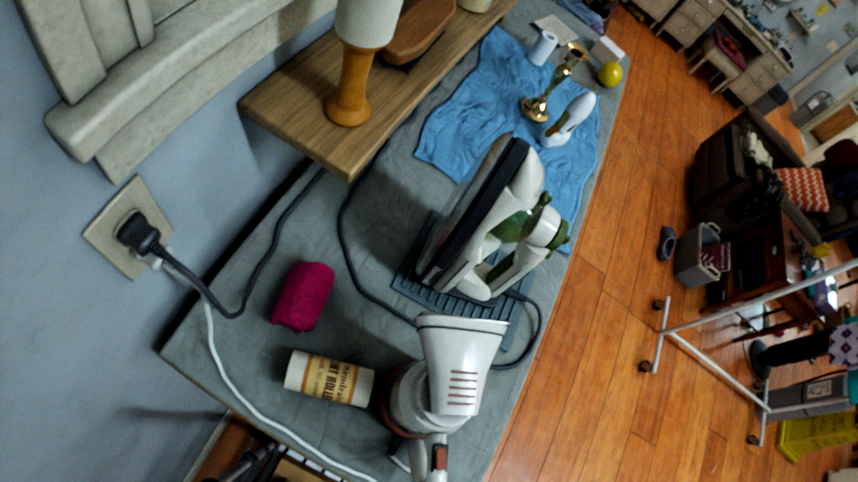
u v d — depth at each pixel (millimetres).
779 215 1752
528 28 939
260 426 430
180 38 204
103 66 169
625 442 1585
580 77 931
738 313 1897
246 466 568
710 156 2281
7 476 210
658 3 3105
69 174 199
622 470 1529
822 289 1562
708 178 2202
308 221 546
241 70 311
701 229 2081
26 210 173
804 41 2854
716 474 1700
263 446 811
